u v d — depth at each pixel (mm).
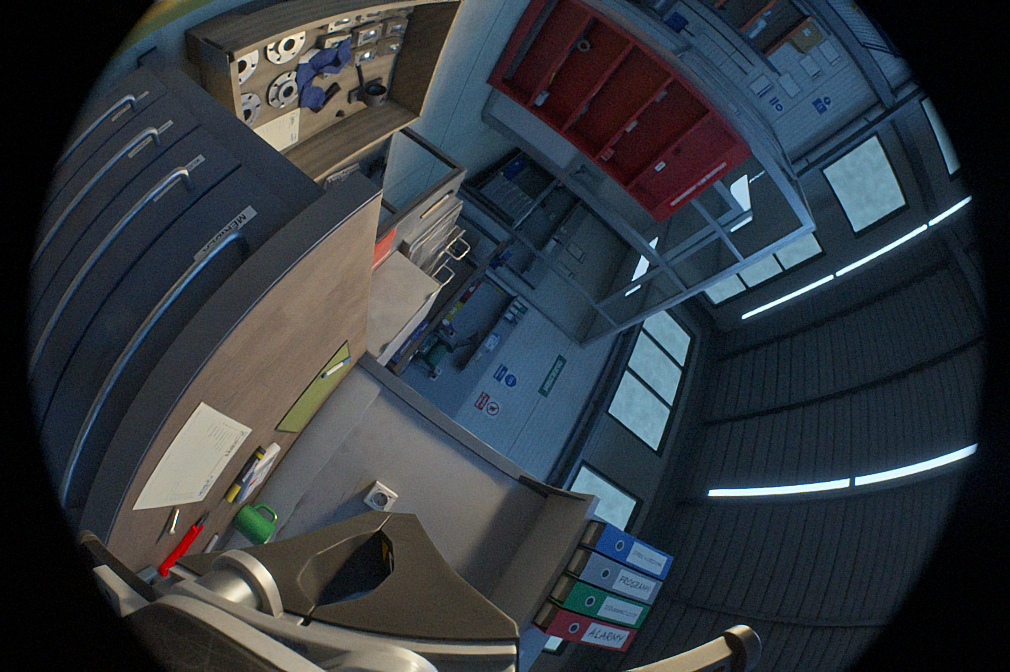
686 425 4625
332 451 775
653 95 1611
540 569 729
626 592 667
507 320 3938
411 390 914
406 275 1344
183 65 358
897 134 1469
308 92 765
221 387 248
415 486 839
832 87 1841
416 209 1211
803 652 1108
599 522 749
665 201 2148
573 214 5150
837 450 2415
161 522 198
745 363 4853
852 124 1963
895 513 1227
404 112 1175
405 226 1247
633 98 1839
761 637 1645
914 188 1679
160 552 203
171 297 189
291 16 403
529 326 4191
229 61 336
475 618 51
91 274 159
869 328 2677
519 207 3758
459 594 61
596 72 1814
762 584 2162
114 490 118
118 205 188
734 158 1612
